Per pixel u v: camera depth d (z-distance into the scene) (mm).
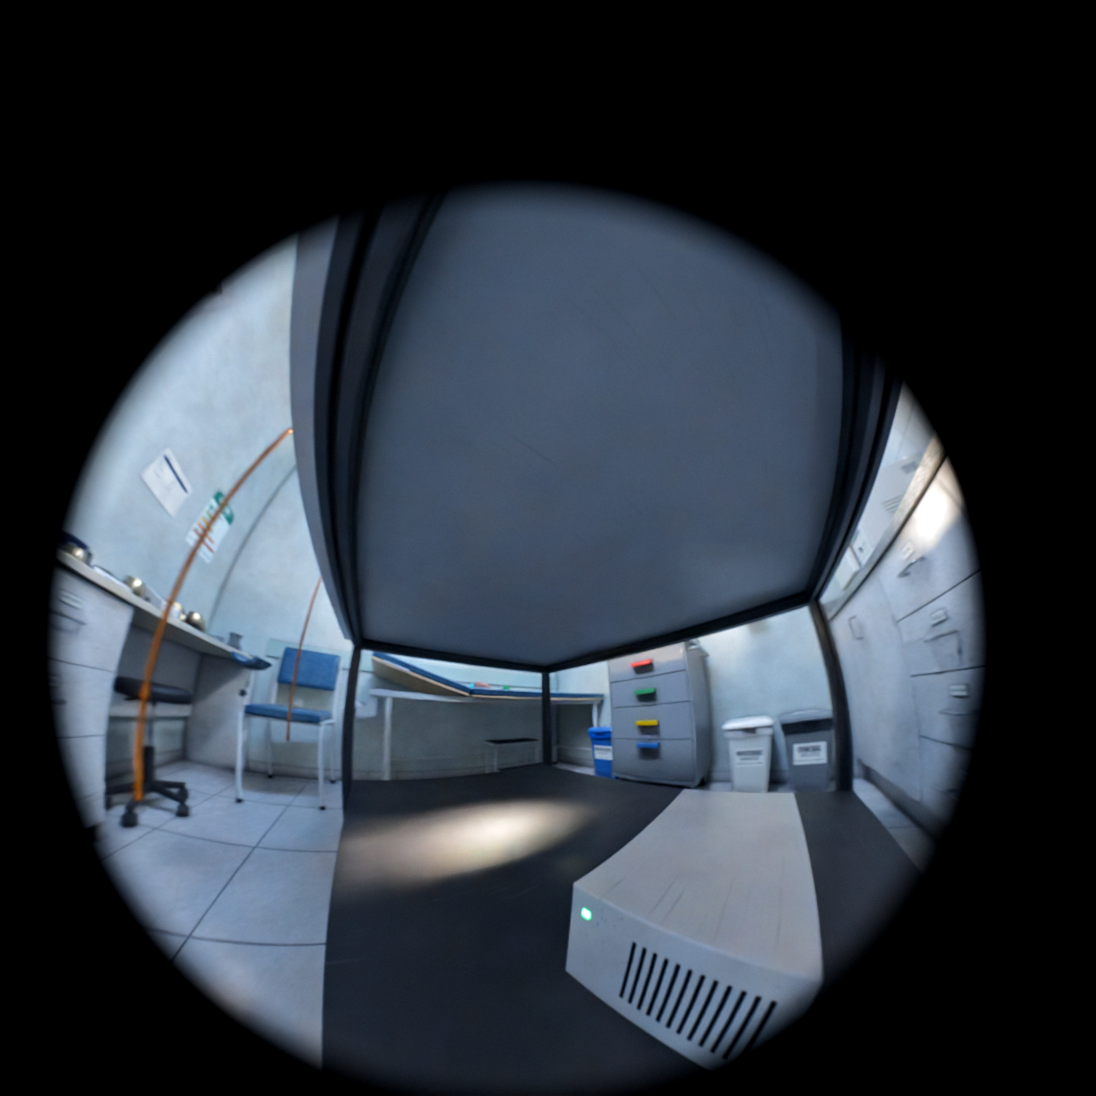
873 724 276
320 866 383
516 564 425
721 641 1167
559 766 2008
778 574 349
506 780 939
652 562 394
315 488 194
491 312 71
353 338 57
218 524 678
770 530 243
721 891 90
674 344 75
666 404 130
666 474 211
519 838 447
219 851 218
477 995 80
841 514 125
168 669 451
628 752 1172
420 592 518
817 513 169
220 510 92
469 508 289
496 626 746
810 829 174
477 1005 69
